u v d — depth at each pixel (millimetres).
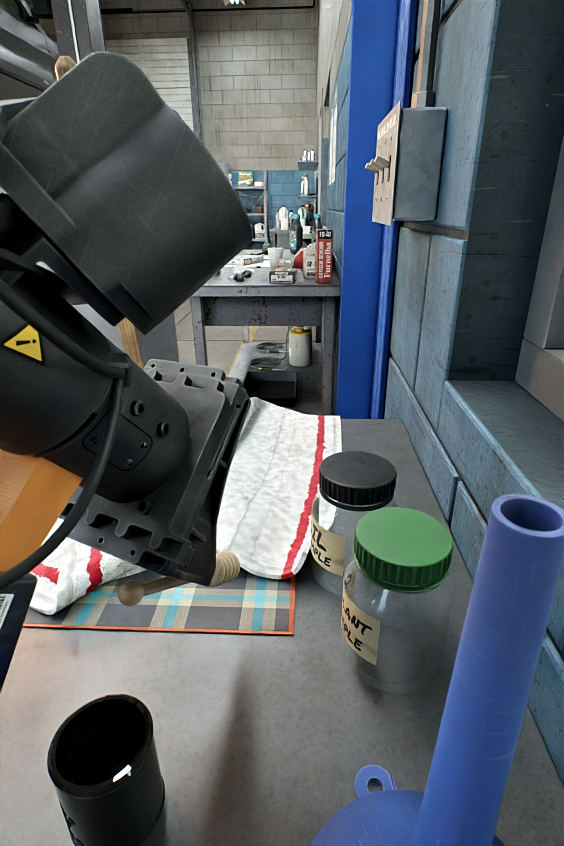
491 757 127
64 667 326
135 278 147
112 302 149
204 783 259
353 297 1738
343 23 1966
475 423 398
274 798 252
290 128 8367
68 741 236
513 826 240
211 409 225
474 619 117
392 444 624
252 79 8100
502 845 218
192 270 158
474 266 443
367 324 1776
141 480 205
